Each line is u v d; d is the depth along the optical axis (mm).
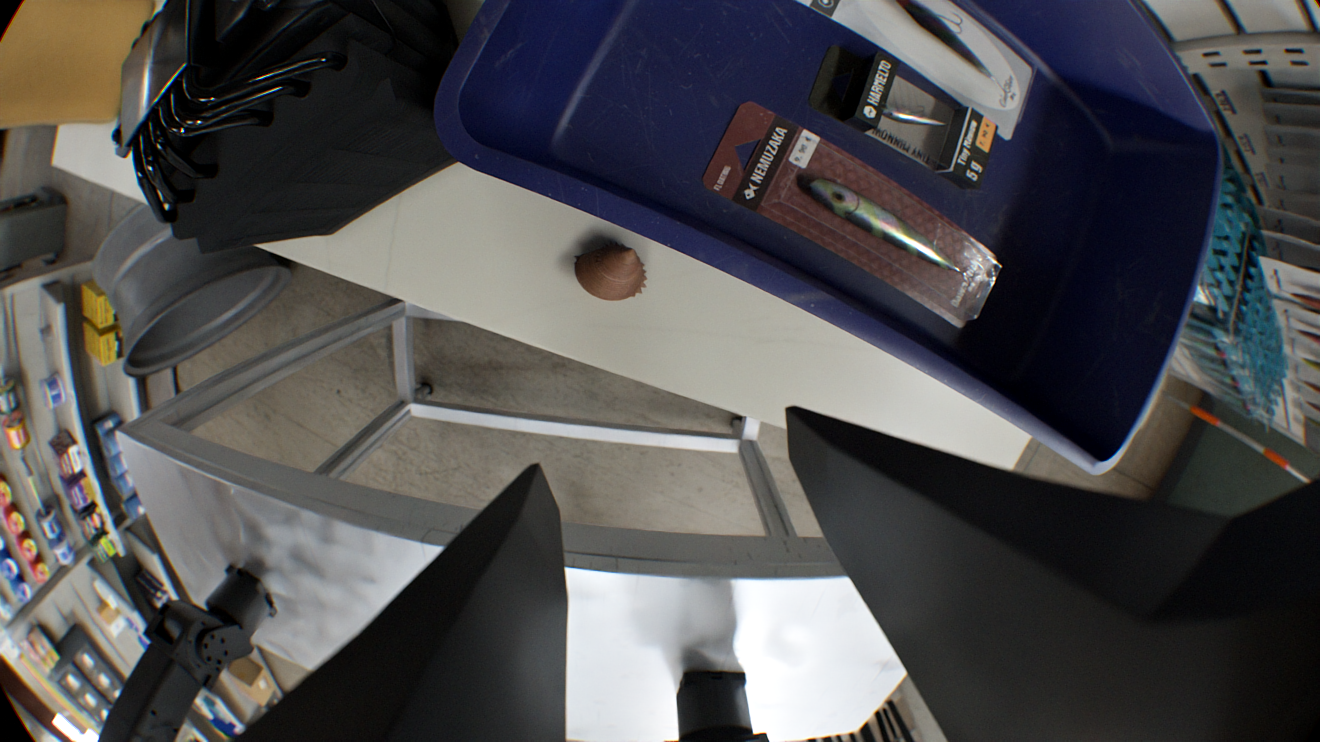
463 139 125
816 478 60
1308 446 348
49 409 429
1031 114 213
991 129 202
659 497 1301
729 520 1337
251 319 1082
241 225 134
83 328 627
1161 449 1402
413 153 180
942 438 290
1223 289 245
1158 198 172
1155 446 1389
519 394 1187
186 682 156
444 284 247
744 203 234
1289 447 659
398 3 135
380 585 292
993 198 233
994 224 239
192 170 91
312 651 336
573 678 329
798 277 143
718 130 222
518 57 139
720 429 1236
